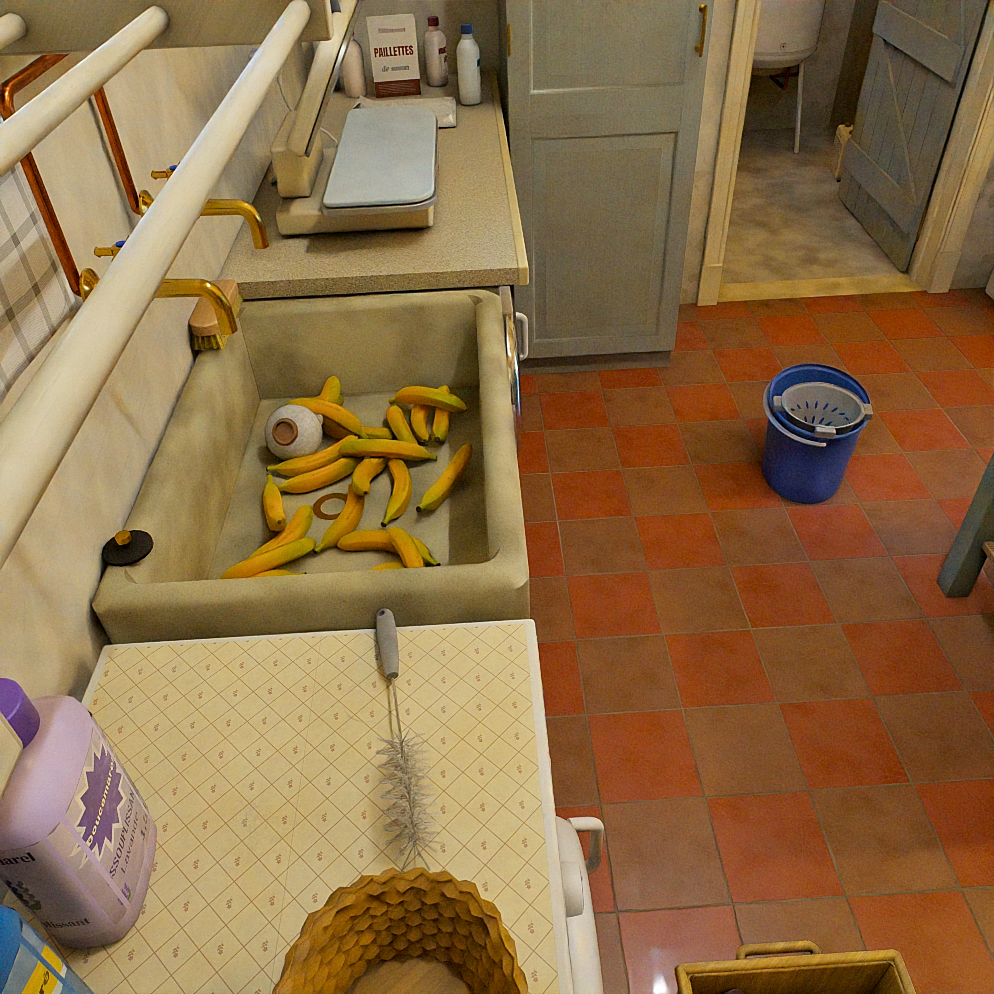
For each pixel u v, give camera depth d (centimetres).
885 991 130.1
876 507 242.0
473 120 237.5
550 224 261.3
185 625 106.4
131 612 104.5
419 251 173.1
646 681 198.6
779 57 418.0
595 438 271.4
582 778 180.1
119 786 75.1
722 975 127.4
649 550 231.8
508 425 130.4
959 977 148.4
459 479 149.5
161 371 134.9
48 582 96.9
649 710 192.5
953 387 286.5
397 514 143.1
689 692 195.9
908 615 211.2
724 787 177.4
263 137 211.6
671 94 238.1
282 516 136.5
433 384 173.3
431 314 162.9
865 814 171.8
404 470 149.8
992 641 204.1
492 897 78.0
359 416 168.1
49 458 20.3
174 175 33.2
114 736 92.6
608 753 184.5
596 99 238.0
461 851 81.4
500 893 78.2
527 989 65.6
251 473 155.3
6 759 15.7
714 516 241.4
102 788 71.6
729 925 156.3
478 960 70.7
